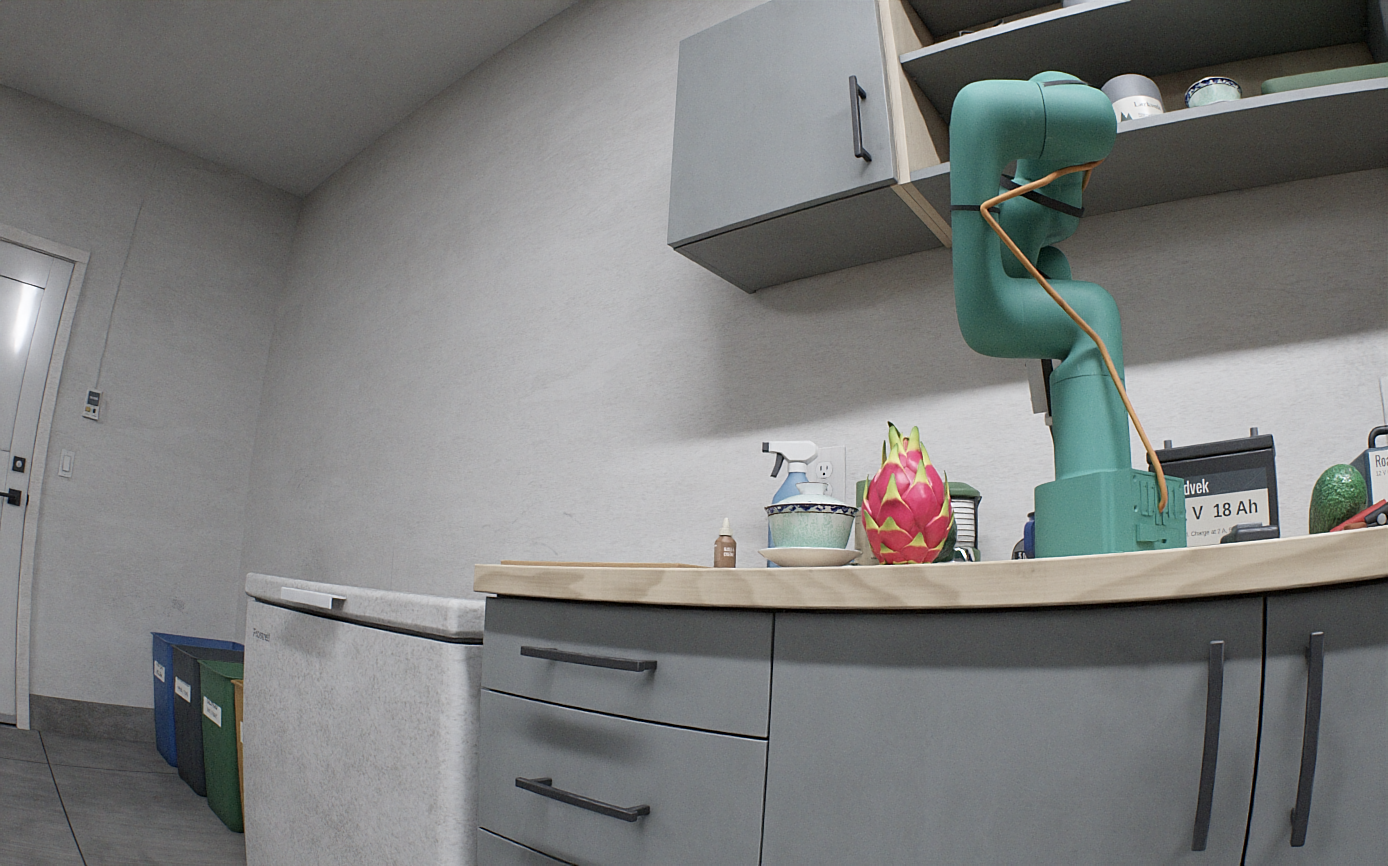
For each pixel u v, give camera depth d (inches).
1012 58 45.49
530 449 78.22
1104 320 26.82
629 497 68.30
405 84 110.17
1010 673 23.32
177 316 122.00
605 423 72.09
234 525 127.87
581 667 35.40
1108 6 38.52
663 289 70.96
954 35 55.31
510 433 80.86
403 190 111.67
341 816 47.17
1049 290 26.42
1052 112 25.51
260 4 87.81
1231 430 38.54
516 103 95.90
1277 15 34.16
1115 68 44.11
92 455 106.86
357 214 121.73
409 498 91.36
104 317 110.16
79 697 98.03
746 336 63.80
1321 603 17.06
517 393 81.50
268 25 92.54
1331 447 33.96
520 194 89.74
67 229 104.05
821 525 31.24
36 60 87.42
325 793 49.07
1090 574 21.61
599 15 88.85
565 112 87.93
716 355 65.39
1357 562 15.94
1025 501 46.60
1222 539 22.34
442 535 85.31
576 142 84.95
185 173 123.45
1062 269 33.31
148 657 110.21
